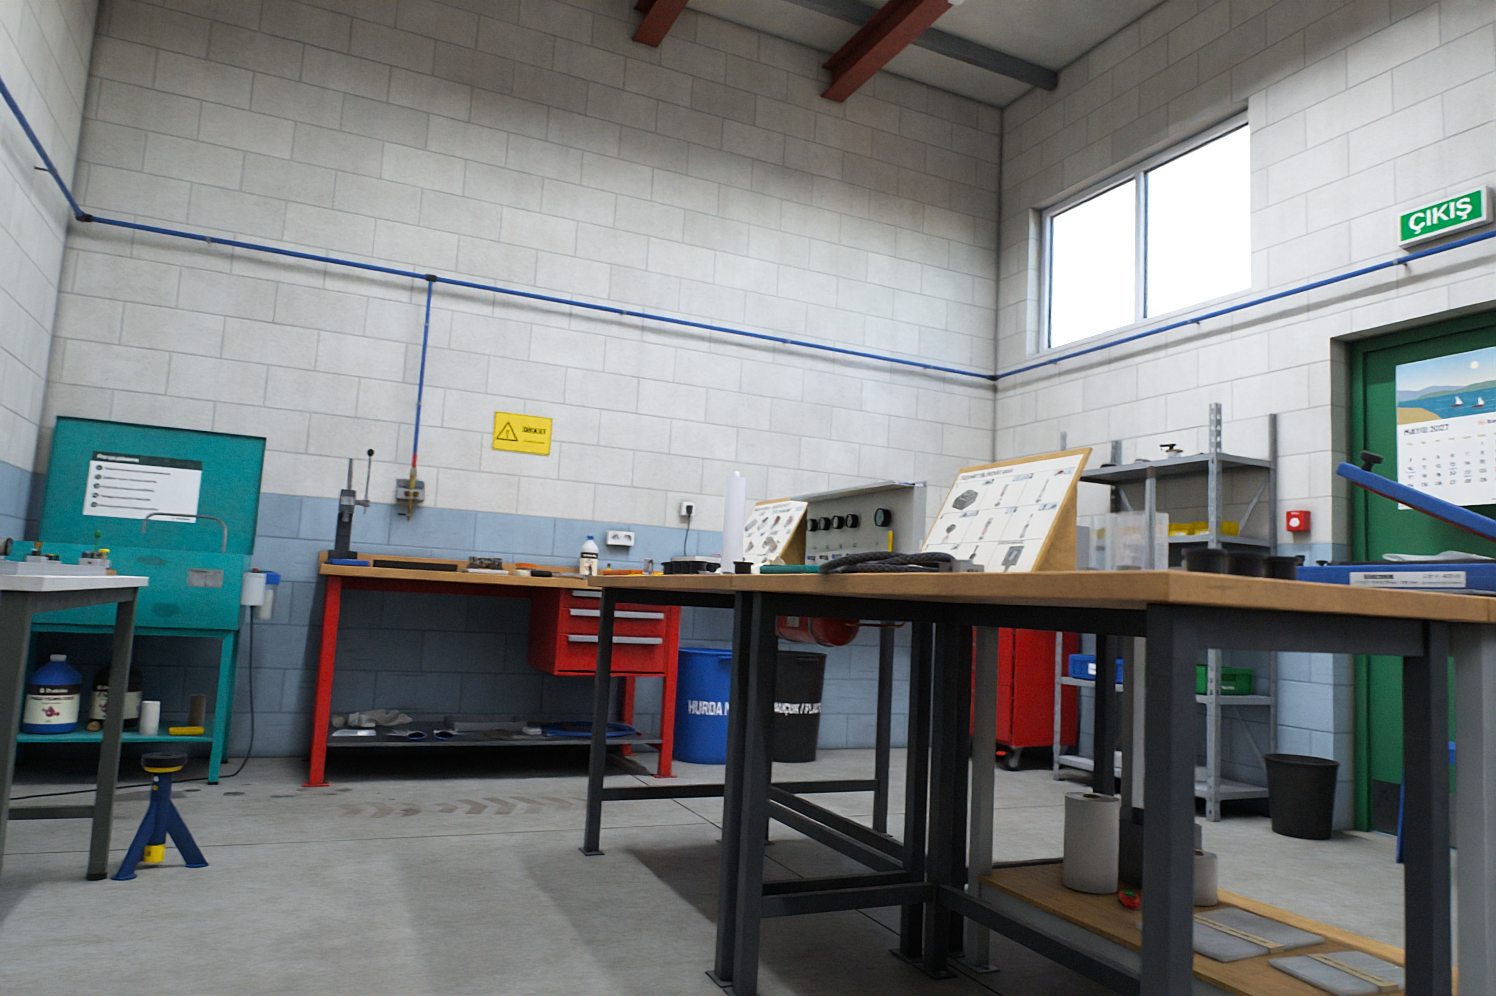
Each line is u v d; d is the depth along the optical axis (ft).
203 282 14.598
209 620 12.480
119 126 14.272
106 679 12.642
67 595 6.179
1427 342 13.141
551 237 16.928
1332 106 14.183
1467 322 12.629
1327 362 13.906
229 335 14.697
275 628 14.673
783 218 18.909
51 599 5.791
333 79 15.593
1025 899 6.981
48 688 11.979
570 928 7.846
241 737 14.373
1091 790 15.465
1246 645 3.800
